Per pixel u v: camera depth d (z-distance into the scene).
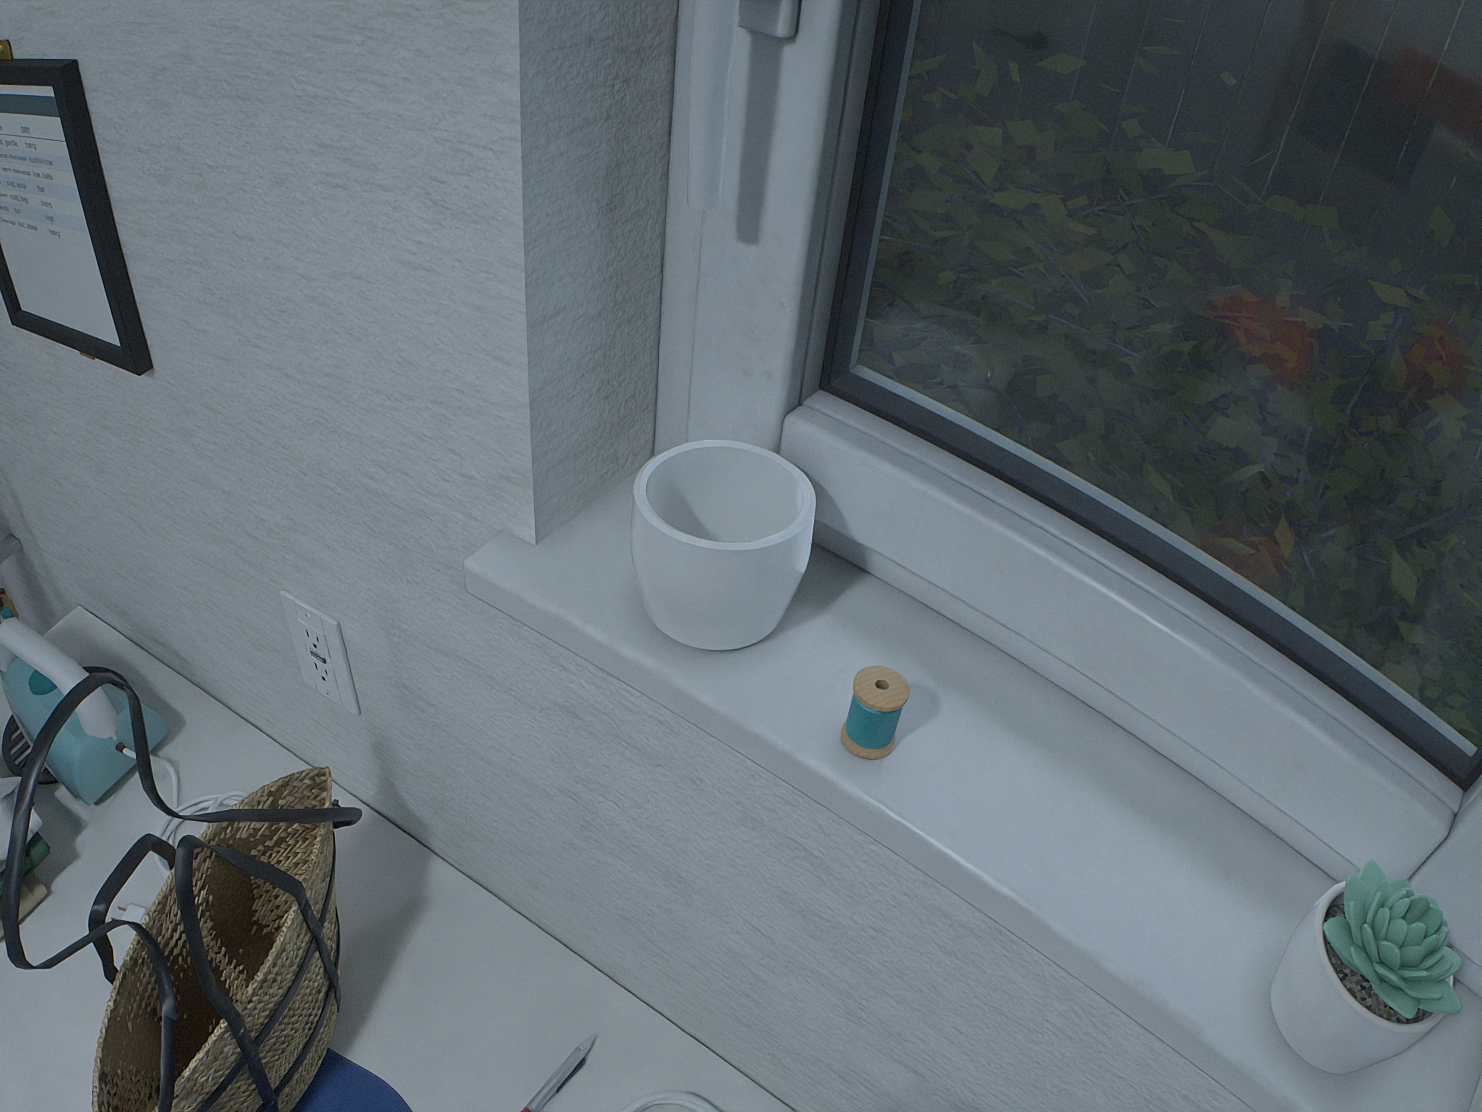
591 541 0.657
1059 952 0.584
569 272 0.504
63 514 1.056
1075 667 0.585
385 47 0.391
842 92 0.398
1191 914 0.580
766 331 0.528
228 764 1.138
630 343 0.586
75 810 1.112
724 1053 1.037
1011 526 0.545
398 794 1.063
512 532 0.657
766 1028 0.949
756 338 0.536
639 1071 1.033
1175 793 0.610
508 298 0.500
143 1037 0.866
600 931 1.011
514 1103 1.016
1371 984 0.496
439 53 0.383
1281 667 0.523
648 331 0.591
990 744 0.613
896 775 0.601
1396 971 0.485
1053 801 0.601
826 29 0.361
